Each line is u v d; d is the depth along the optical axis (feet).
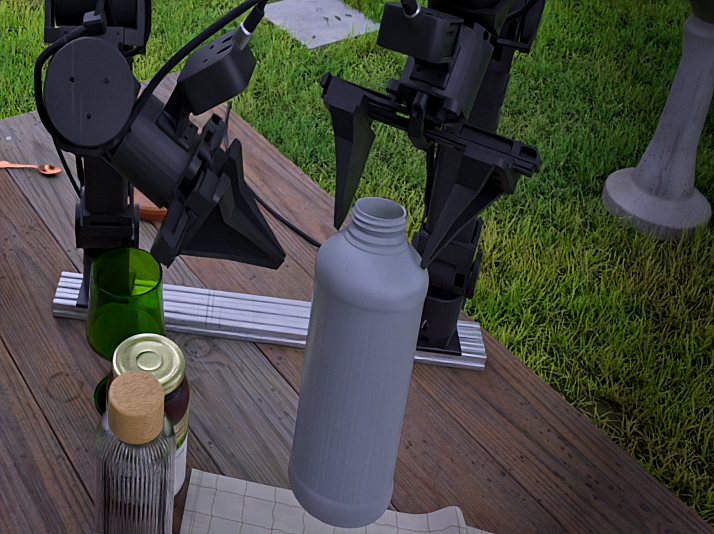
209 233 2.339
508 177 2.162
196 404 3.615
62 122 2.035
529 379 3.749
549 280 8.227
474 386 3.714
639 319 7.908
